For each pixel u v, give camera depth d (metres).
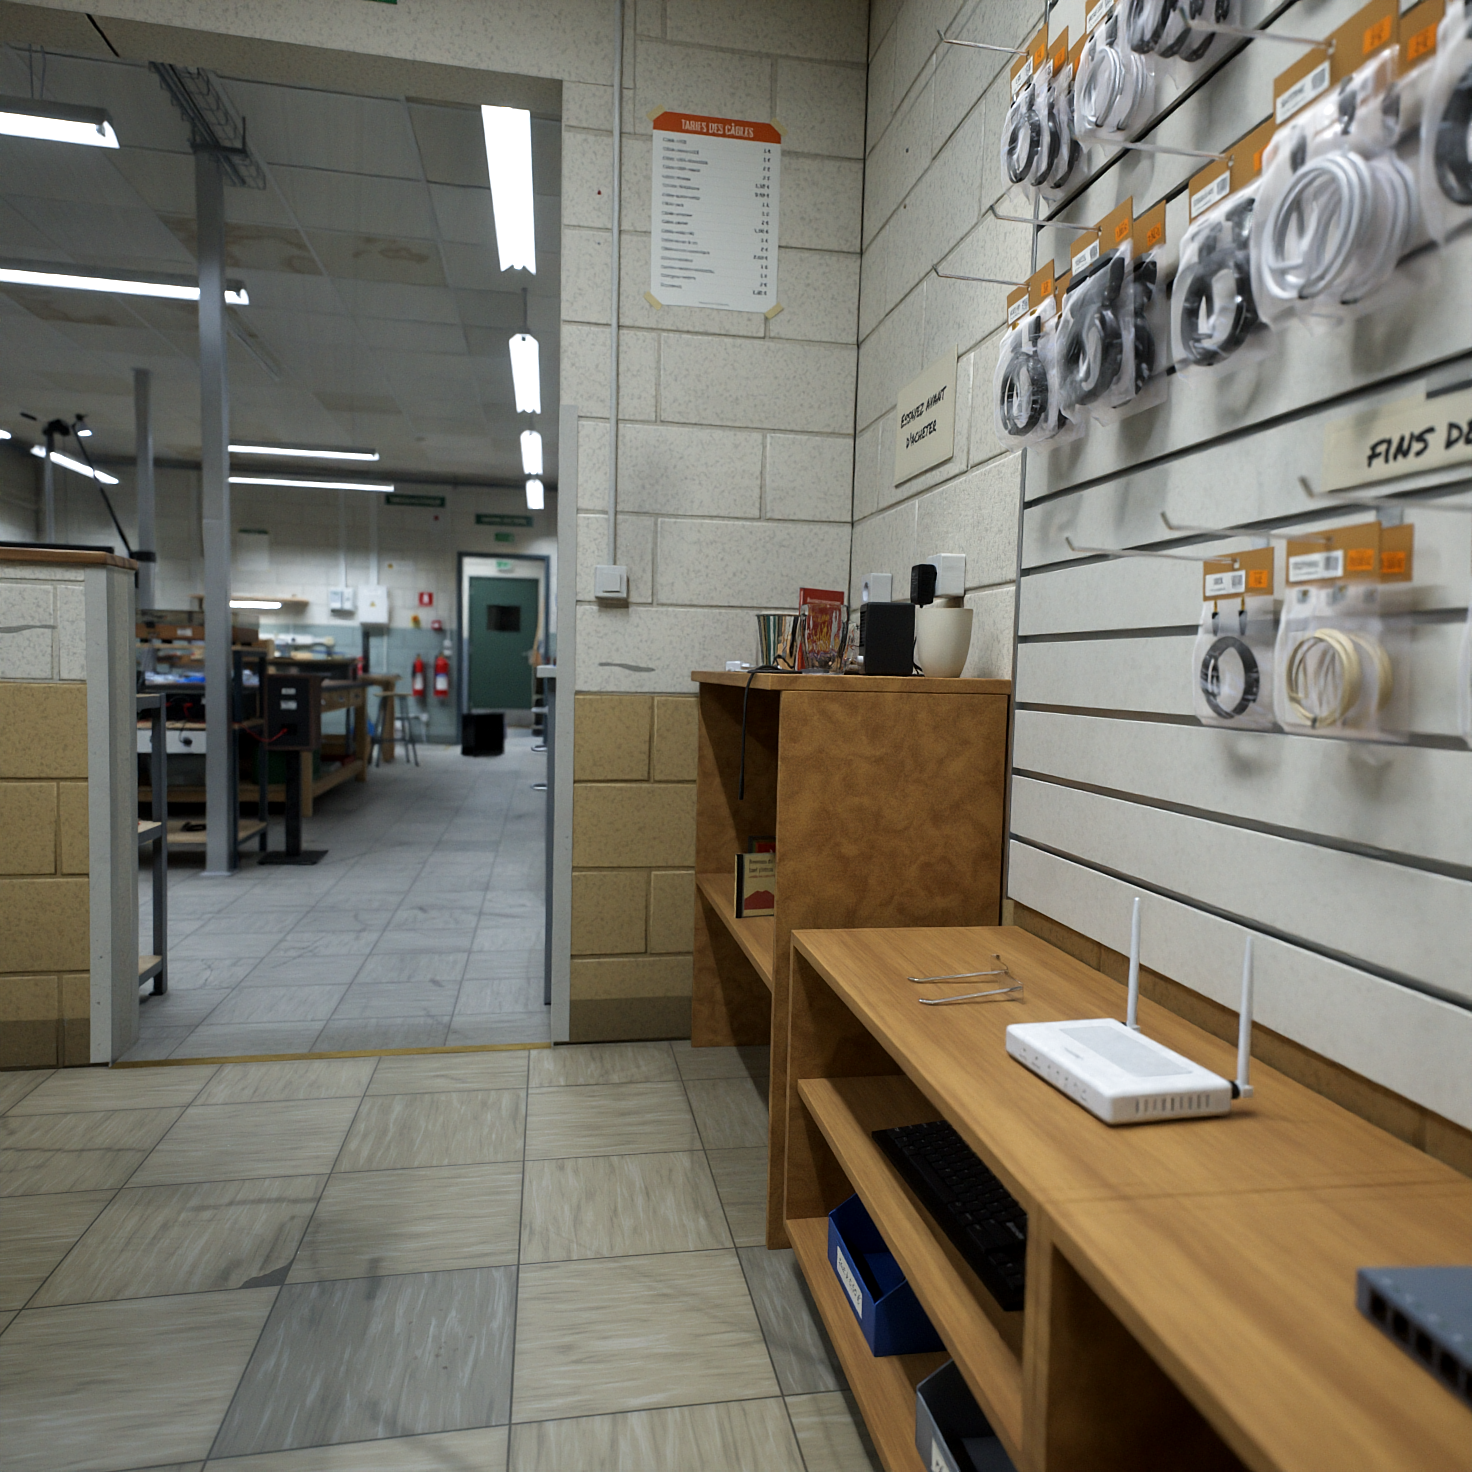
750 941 1.874
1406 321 0.889
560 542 2.423
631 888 2.509
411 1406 1.296
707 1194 1.816
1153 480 1.245
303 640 11.125
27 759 2.267
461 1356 1.388
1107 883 1.332
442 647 11.426
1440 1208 0.791
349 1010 2.724
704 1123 2.095
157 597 10.910
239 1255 1.612
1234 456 1.101
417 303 5.911
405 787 7.523
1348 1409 0.572
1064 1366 0.767
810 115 2.458
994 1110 0.935
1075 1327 0.767
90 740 2.282
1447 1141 0.864
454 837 5.428
